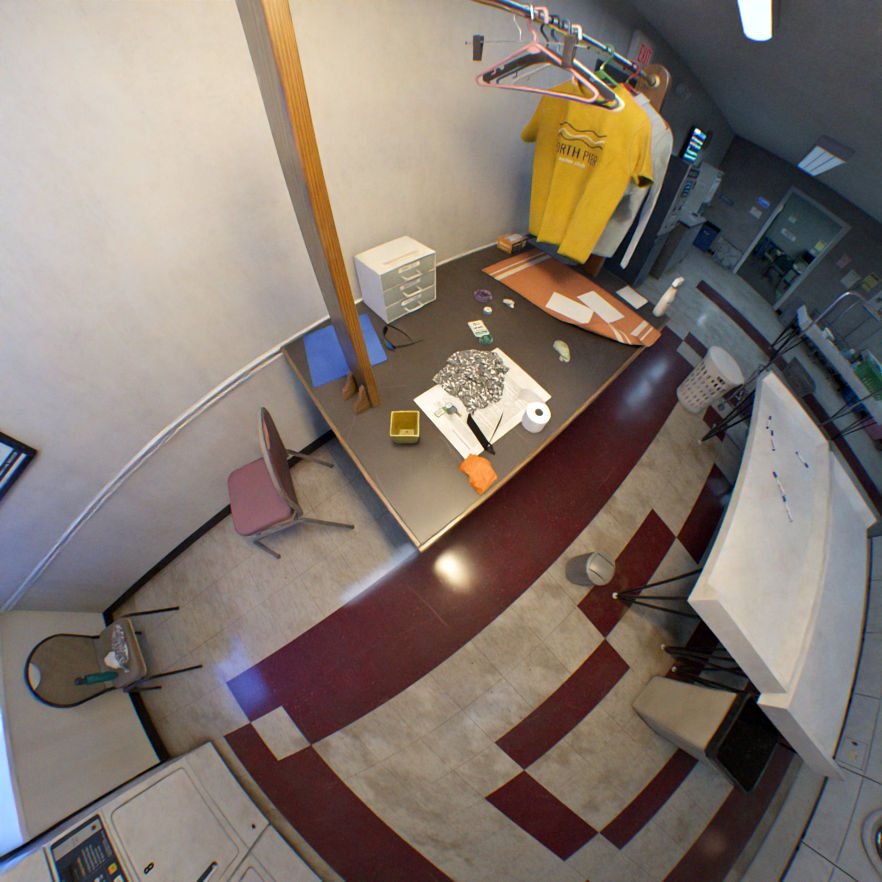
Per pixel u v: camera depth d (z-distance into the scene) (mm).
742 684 1051
